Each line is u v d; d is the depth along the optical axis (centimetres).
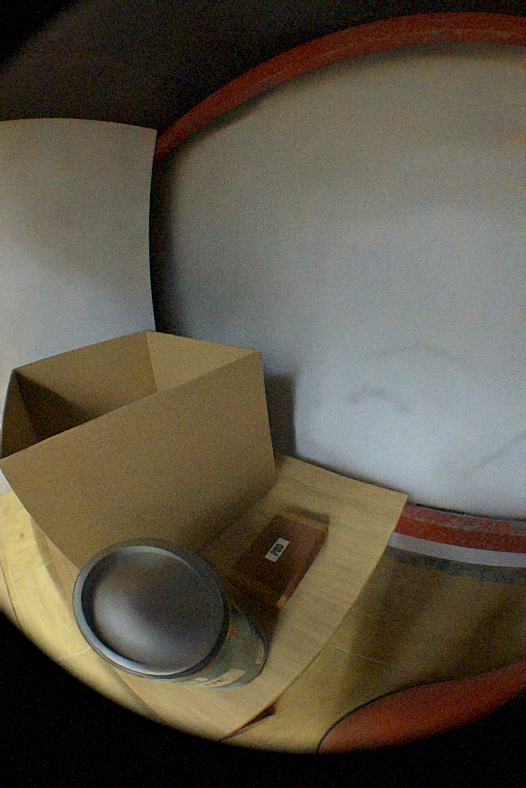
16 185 16.4
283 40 19.6
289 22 15.8
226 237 43.7
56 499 9.1
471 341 27.4
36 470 8.3
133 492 15.2
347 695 9.4
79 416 30.6
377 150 27.3
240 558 19.0
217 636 6.0
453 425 30.4
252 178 38.0
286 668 8.3
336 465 42.2
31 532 21.5
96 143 27.3
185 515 19.7
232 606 8.9
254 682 6.4
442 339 29.2
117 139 30.8
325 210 33.1
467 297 26.6
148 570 9.3
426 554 35.1
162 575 9.3
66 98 14.5
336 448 41.3
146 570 9.3
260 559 19.0
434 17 10.9
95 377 33.8
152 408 17.5
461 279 26.5
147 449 16.9
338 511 28.4
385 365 33.8
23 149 14.4
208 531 22.2
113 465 14.0
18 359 22.8
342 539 24.0
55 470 9.6
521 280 22.8
